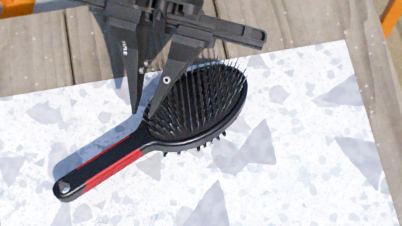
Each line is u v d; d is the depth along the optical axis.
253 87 0.616
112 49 0.634
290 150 0.594
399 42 1.524
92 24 0.643
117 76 0.624
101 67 0.628
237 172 0.588
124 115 0.609
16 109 0.614
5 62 0.632
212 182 0.586
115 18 0.448
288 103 0.609
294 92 0.613
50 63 0.630
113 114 0.610
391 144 0.595
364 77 0.618
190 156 0.594
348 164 0.588
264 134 0.600
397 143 0.595
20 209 0.582
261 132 0.600
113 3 0.452
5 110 0.614
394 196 0.579
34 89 0.622
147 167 0.592
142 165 0.593
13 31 0.643
